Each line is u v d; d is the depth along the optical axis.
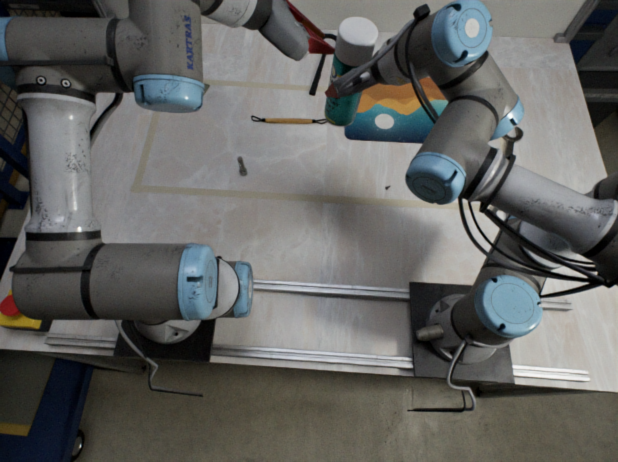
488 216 0.424
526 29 1.085
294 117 0.993
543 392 1.032
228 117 0.993
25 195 1.751
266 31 0.450
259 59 1.074
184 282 0.349
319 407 1.404
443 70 0.440
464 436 1.367
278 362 0.750
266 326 0.778
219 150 0.951
